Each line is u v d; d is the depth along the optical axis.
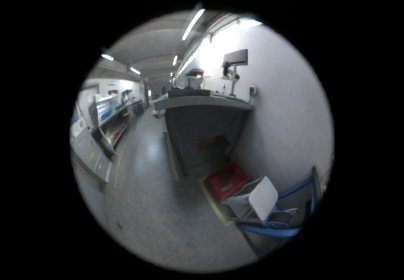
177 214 0.382
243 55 0.129
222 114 0.476
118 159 0.615
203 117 0.428
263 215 0.104
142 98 2.337
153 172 0.705
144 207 0.310
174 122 0.314
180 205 0.474
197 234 0.203
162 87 8.066
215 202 0.530
